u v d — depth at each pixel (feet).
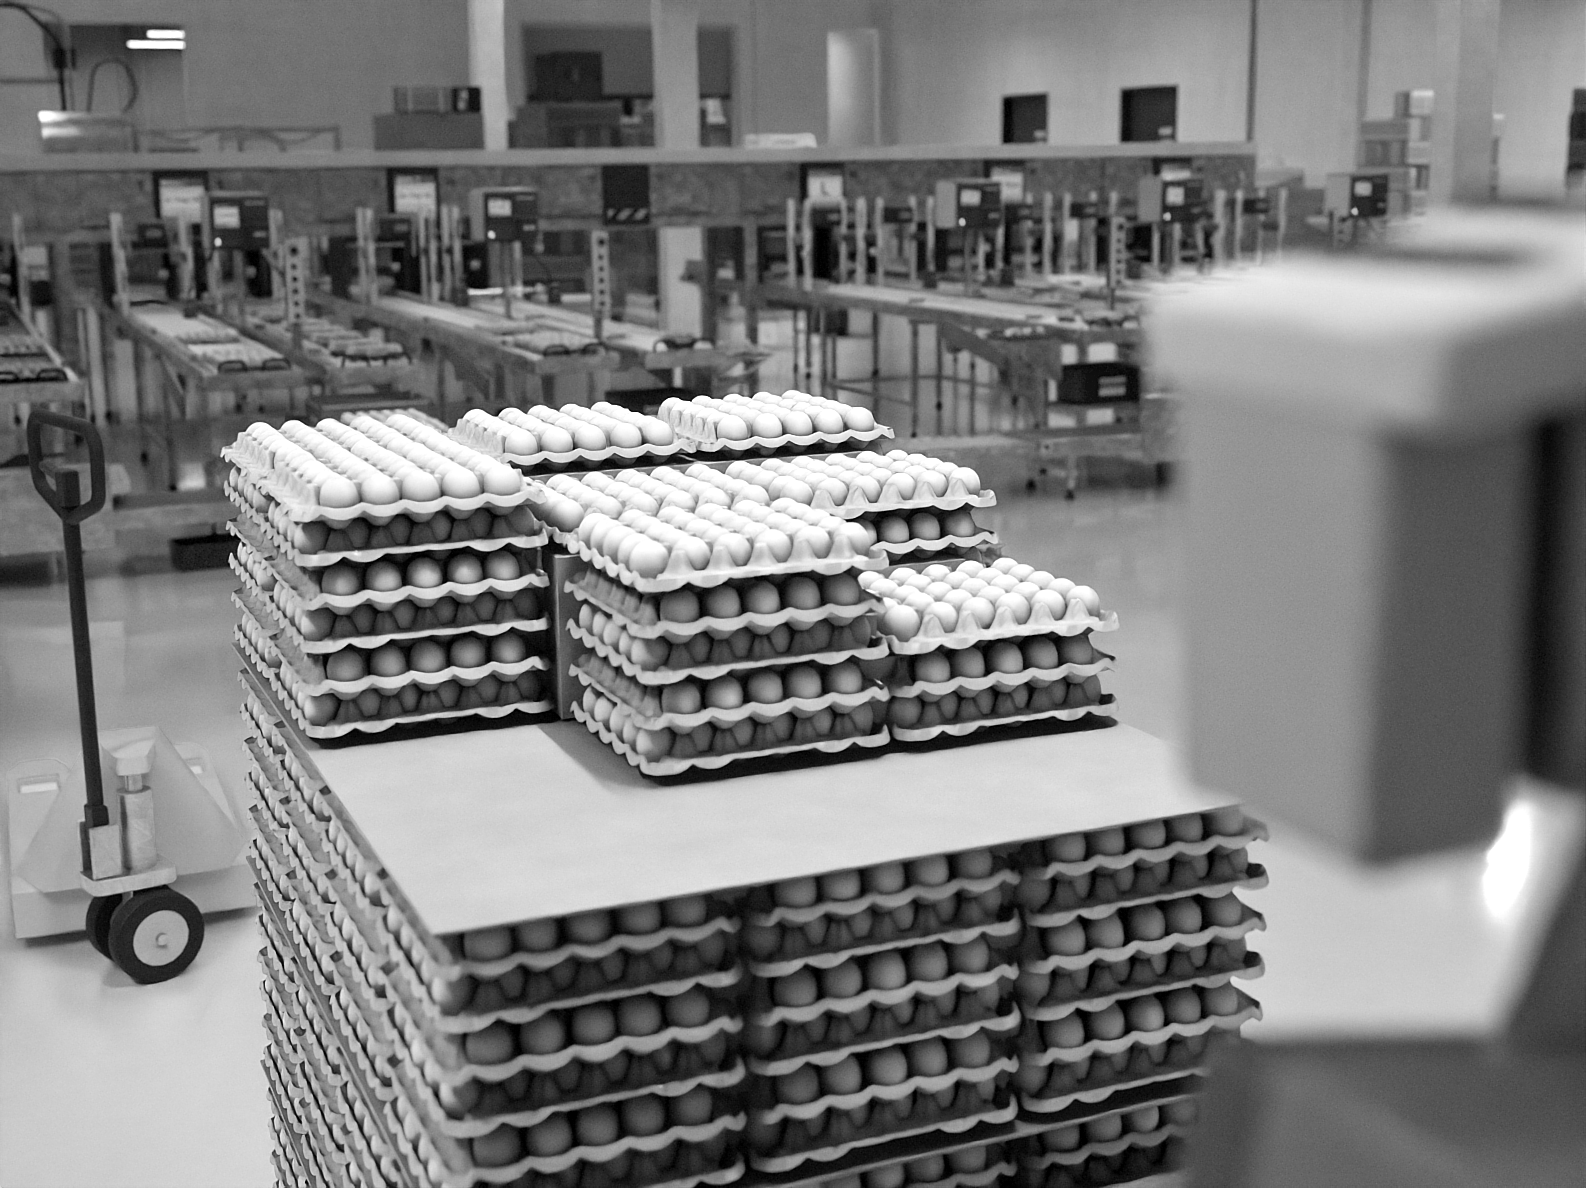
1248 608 1.637
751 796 7.046
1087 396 35.844
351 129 109.577
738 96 117.815
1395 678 1.511
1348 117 82.790
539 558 8.024
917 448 33.324
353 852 6.956
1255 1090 1.552
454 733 7.856
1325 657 1.553
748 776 7.272
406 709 7.852
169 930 14.551
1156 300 1.693
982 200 41.090
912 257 47.302
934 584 7.961
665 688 7.198
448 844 6.592
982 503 8.568
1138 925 6.910
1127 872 6.909
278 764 8.454
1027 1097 6.859
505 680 7.936
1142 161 51.262
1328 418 1.513
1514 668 1.556
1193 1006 7.035
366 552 7.567
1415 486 1.485
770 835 6.642
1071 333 35.219
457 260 42.178
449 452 8.328
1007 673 7.646
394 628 7.722
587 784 7.202
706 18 116.241
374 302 41.663
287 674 8.175
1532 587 1.609
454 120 60.694
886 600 7.690
